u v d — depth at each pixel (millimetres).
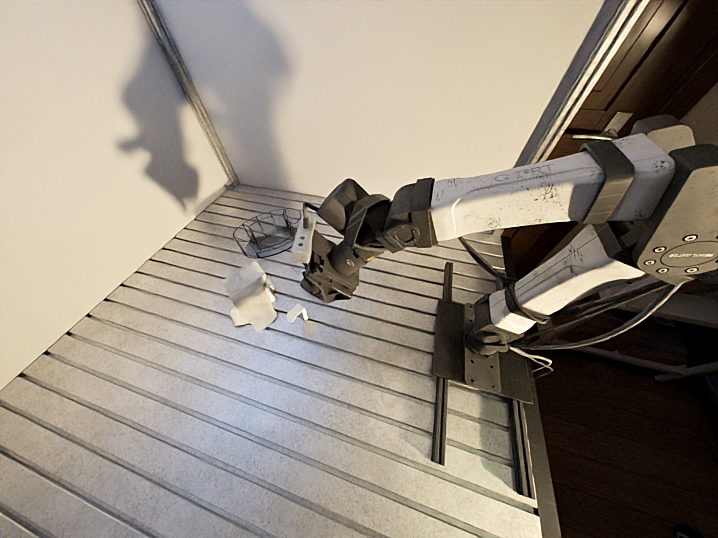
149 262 748
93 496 406
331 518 386
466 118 606
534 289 329
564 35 457
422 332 588
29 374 538
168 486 420
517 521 374
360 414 471
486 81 540
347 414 471
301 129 758
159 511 392
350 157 783
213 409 483
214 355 554
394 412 471
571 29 449
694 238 191
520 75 517
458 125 623
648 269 224
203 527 379
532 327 1387
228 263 738
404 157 730
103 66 563
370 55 565
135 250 714
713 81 626
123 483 415
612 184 189
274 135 803
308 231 358
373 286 666
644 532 875
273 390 503
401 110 635
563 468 991
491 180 244
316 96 670
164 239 791
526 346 419
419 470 415
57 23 486
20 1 441
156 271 723
